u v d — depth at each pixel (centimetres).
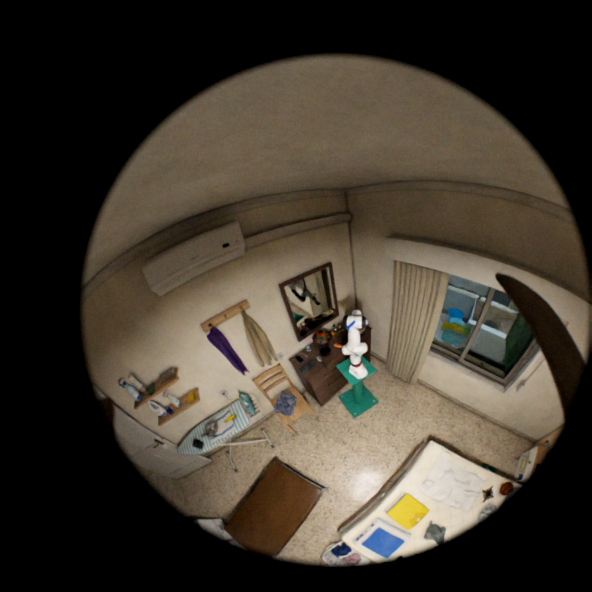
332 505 106.8
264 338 158.8
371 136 31.7
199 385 127.8
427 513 55.4
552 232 44.5
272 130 22.1
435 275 135.7
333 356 201.6
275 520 69.7
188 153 16.6
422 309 163.1
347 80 9.1
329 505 106.9
